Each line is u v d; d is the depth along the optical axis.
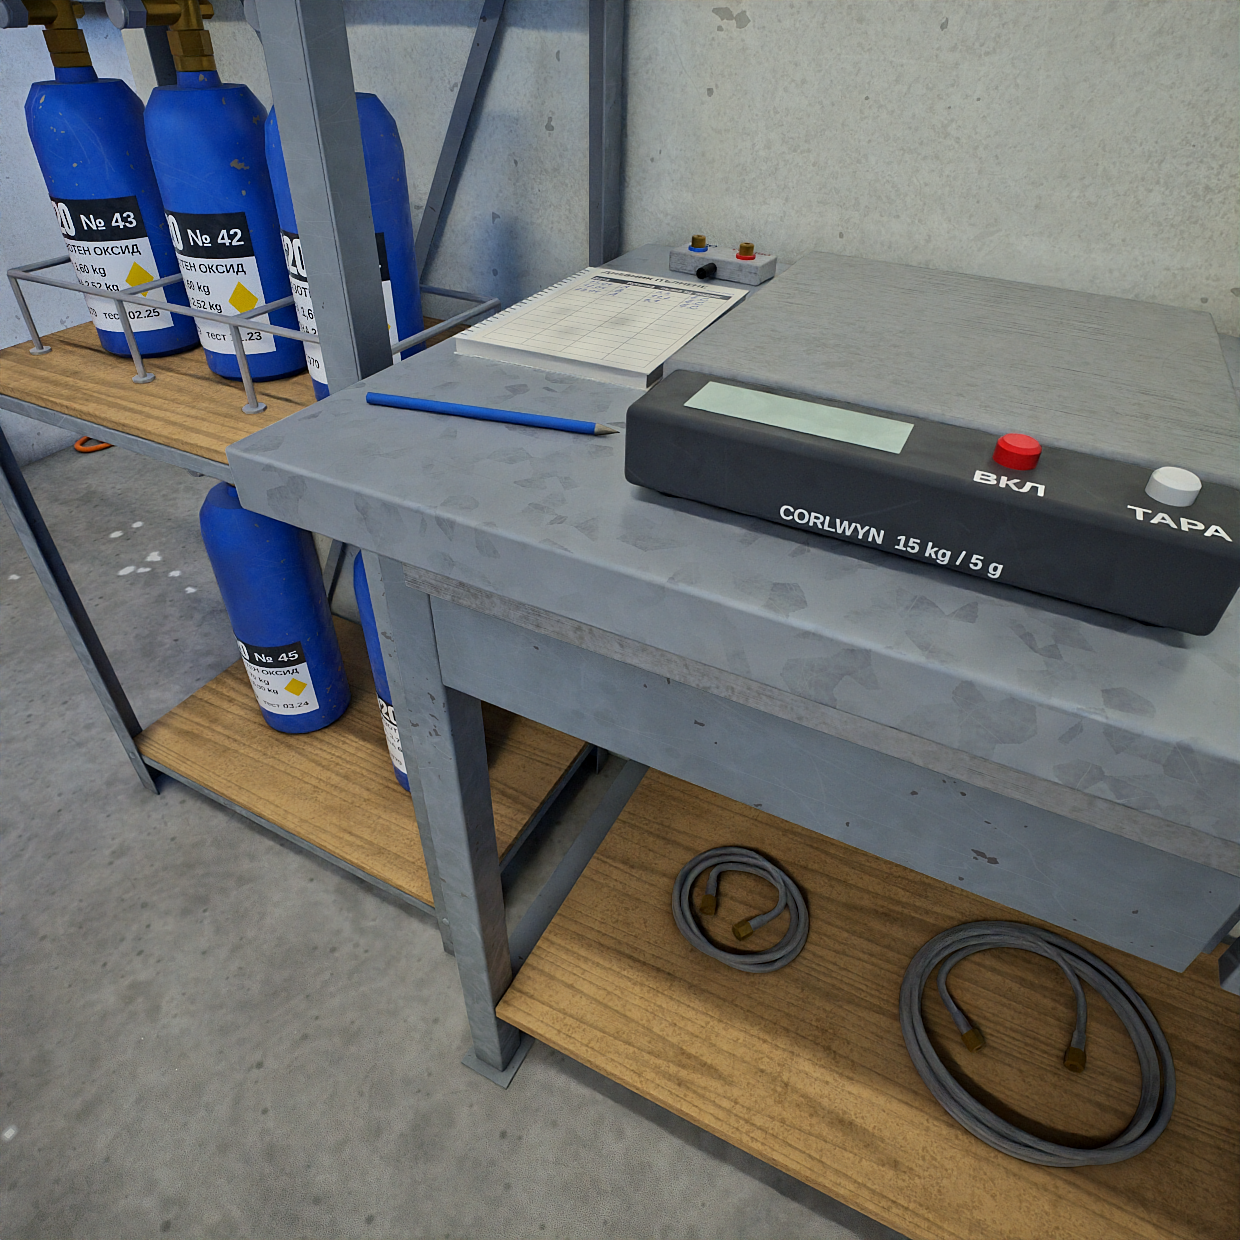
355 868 1.053
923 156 0.691
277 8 0.442
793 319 0.484
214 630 1.572
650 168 0.802
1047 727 0.302
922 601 0.343
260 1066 0.935
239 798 1.123
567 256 0.895
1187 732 0.284
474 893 0.711
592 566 0.364
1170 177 0.621
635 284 0.668
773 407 0.377
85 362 0.862
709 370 0.418
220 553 1.021
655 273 0.740
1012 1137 0.734
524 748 1.212
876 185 0.720
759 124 0.736
